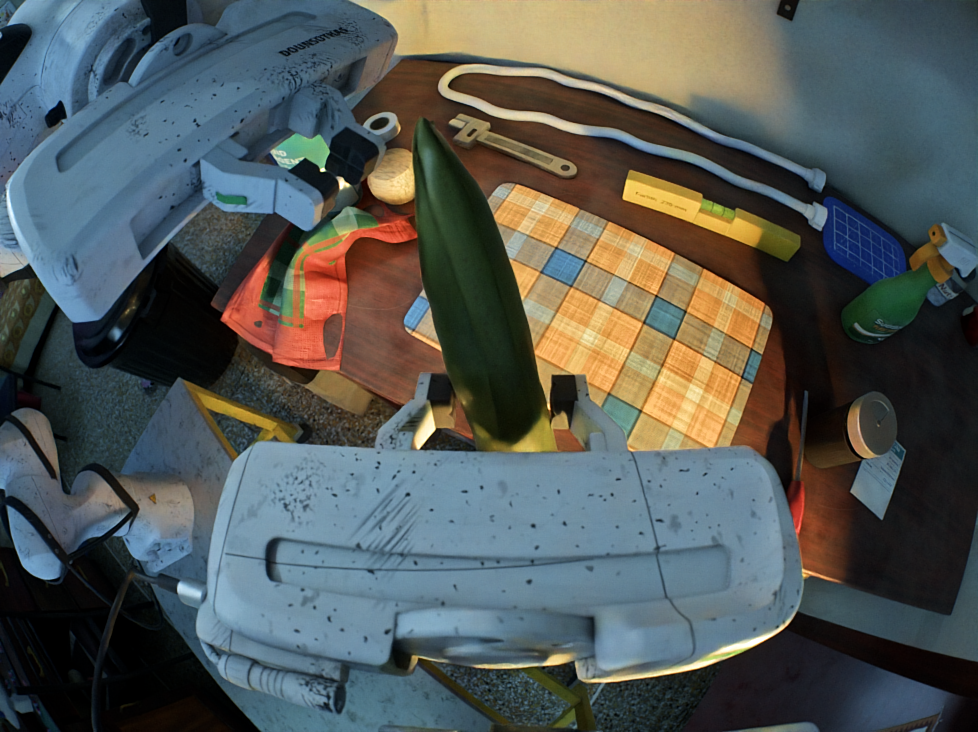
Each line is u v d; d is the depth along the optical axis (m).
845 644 0.523
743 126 0.505
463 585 0.113
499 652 0.098
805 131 0.441
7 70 0.050
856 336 0.401
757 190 0.473
